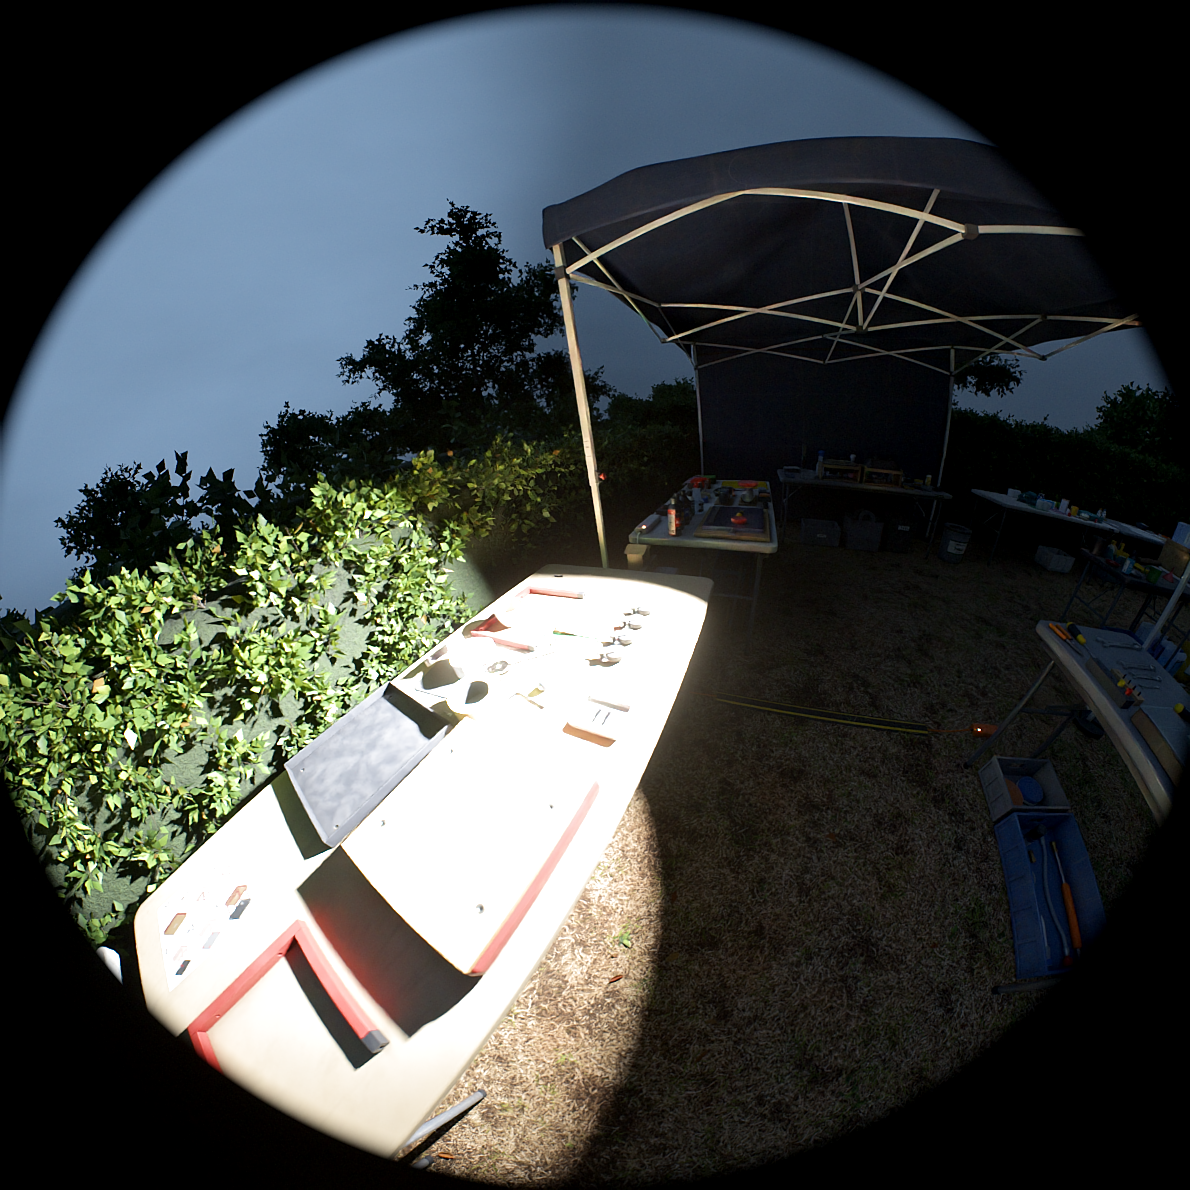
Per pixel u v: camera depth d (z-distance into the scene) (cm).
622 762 52.9
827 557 267.6
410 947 25.2
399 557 97.9
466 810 41.2
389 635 102.6
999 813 52.2
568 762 54.2
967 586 183.5
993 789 60.0
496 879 31.6
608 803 46.1
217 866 27.5
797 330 228.5
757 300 206.0
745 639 185.3
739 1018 37.6
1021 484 190.0
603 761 53.6
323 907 27.7
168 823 32.4
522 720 64.6
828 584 225.3
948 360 170.9
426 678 80.0
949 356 168.7
